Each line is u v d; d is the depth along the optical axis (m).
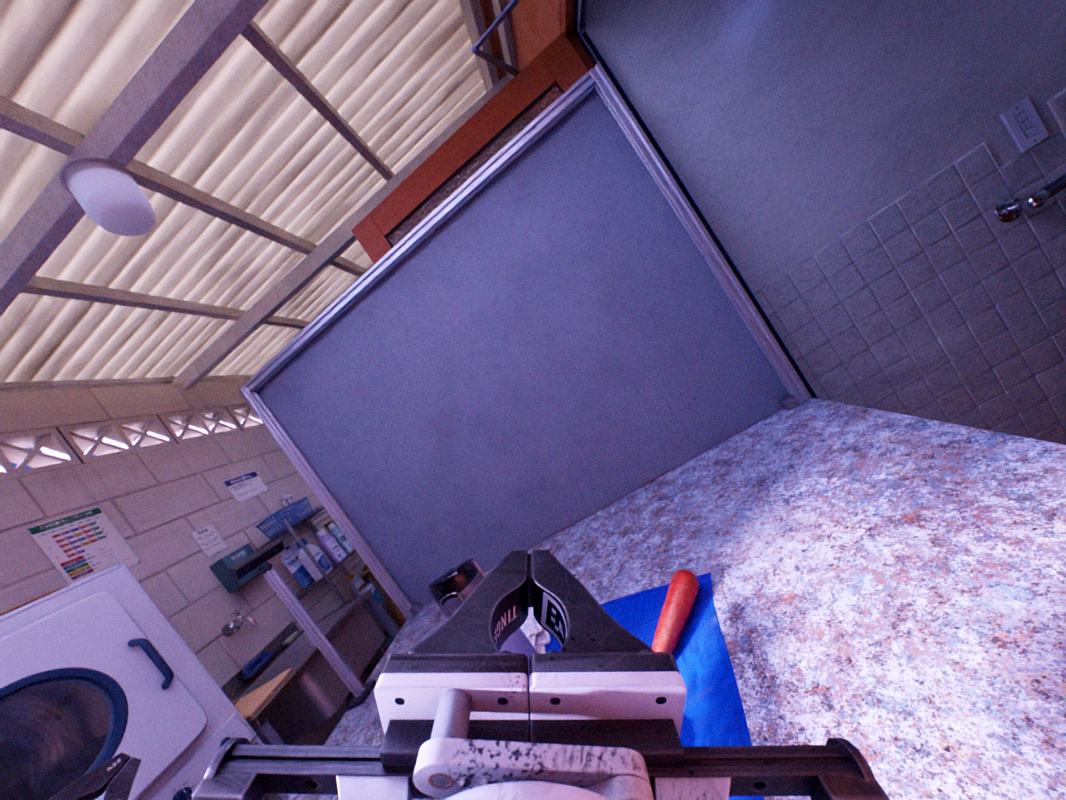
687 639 0.492
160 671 0.930
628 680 0.095
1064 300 0.964
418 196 1.128
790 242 1.040
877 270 1.014
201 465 1.984
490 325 1.018
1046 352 0.988
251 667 1.640
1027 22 0.889
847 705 0.327
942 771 0.259
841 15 0.939
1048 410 1.009
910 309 1.018
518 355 1.019
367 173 1.816
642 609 0.594
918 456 0.526
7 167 0.986
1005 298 0.984
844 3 0.934
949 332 1.014
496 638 0.136
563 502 1.078
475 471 1.107
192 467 1.937
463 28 1.498
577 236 0.936
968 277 0.986
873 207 0.998
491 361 1.038
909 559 0.406
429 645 0.118
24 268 1.078
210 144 1.271
